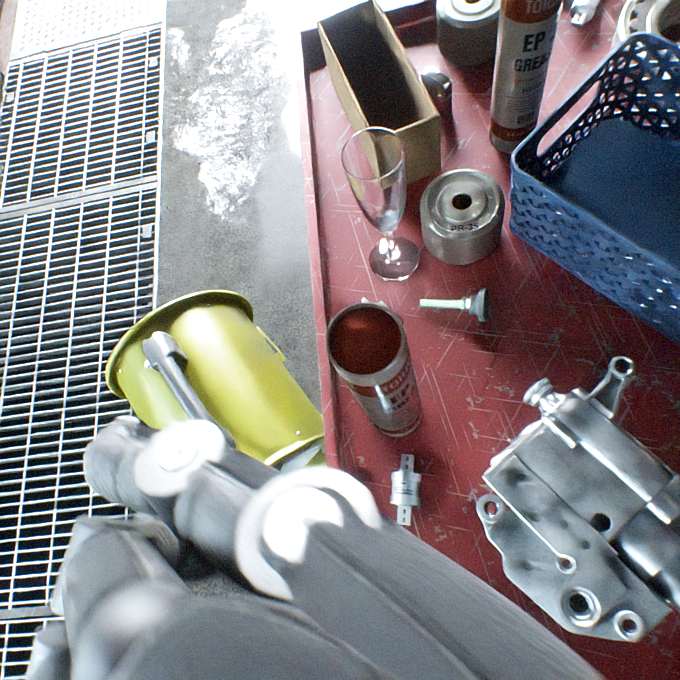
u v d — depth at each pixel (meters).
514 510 0.471
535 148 0.544
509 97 0.573
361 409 0.584
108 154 1.808
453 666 0.058
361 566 0.072
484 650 0.060
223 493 0.094
